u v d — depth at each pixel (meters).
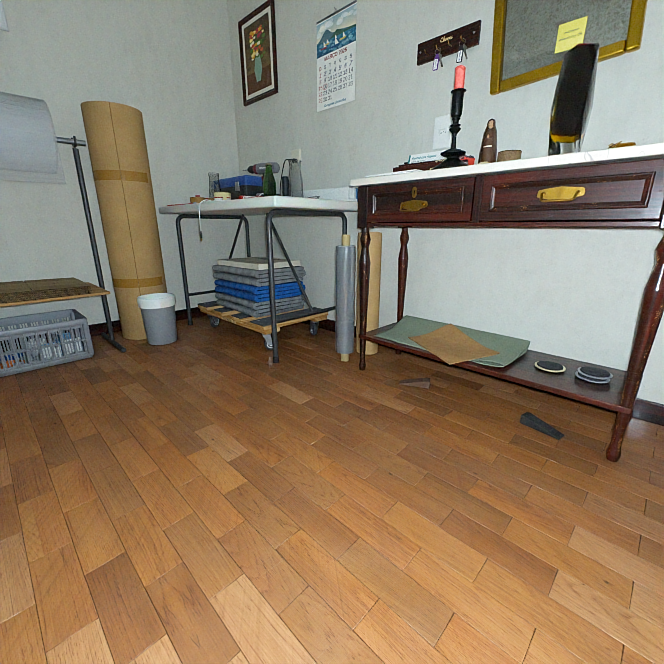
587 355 1.251
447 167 1.133
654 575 0.649
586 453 0.998
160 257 2.010
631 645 0.541
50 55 1.705
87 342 1.699
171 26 2.041
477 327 1.514
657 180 0.780
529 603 0.601
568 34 1.098
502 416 1.192
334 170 1.894
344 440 1.059
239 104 2.355
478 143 1.360
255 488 0.865
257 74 2.153
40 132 1.454
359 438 1.069
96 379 1.480
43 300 1.512
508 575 0.649
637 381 0.889
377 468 0.936
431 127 1.476
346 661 0.521
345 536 0.731
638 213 0.813
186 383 1.442
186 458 0.977
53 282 1.710
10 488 0.865
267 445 1.034
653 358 1.126
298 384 1.433
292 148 2.086
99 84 1.860
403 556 0.687
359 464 0.952
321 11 1.743
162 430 1.111
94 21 1.796
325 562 0.675
